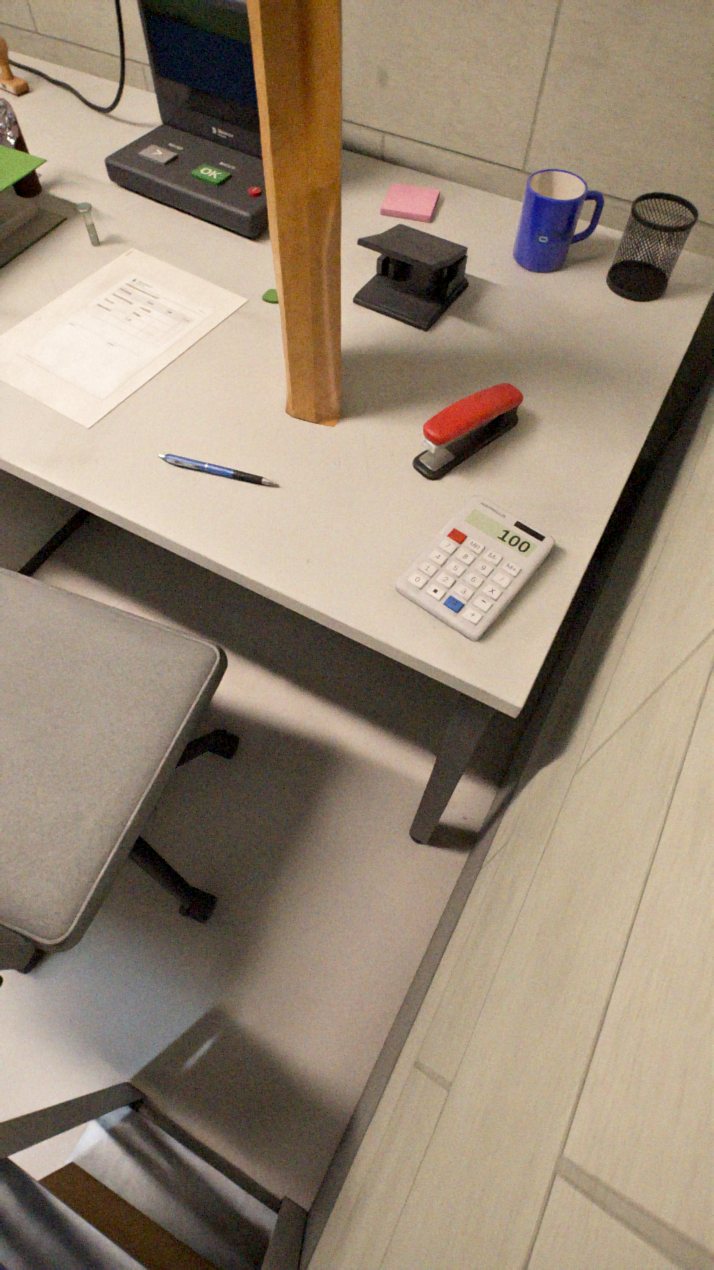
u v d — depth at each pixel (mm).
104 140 1081
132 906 1191
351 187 1022
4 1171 611
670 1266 142
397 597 646
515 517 674
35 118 1113
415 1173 422
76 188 1006
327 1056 1083
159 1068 1070
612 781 405
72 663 919
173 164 969
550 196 898
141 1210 905
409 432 759
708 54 828
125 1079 1062
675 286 909
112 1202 879
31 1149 1016
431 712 1390
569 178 872
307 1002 1121
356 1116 966
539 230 870
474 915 749
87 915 769
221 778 1311
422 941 1171
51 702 891
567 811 501
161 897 1199
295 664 1441
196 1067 1072
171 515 692
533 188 881
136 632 942
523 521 671
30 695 894
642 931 246
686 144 908
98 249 928
